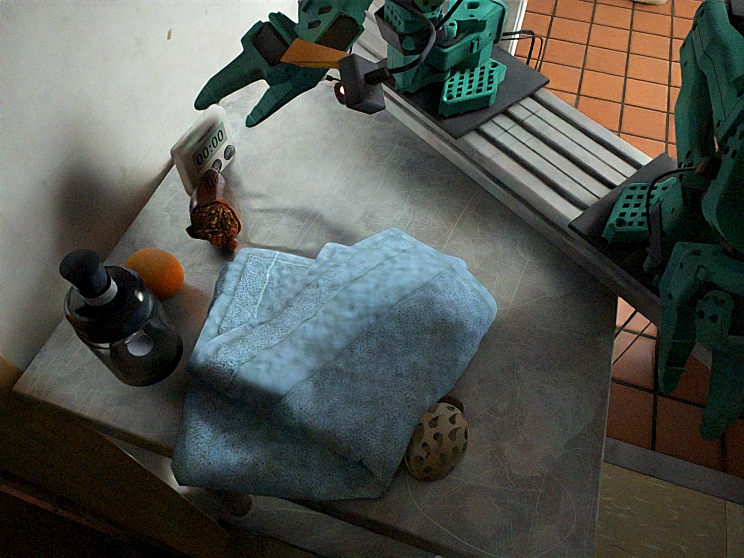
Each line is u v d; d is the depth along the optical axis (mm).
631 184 469
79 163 469
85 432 559
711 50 344
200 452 386
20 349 461
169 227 523
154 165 572
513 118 556
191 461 385
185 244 512
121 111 502
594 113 1893
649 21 2195
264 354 407
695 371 1368
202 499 971
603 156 520
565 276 493
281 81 450
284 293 459
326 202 541
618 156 529
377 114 612
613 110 1902
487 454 406
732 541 1156
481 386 436
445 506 387
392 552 919
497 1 526
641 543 1154
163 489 774
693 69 375
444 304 442
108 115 487
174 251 508
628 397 1330
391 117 609
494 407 426
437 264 471
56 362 446
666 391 365
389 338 422
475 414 423
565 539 375
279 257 482
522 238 517
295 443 393
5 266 423
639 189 465
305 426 375
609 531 1166
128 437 429
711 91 337
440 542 374
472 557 371
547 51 2086
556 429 417
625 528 1169
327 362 412
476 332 440
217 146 535
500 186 531
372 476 367
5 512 600
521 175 506
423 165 569
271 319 438
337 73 1059
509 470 400
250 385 393
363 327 428
